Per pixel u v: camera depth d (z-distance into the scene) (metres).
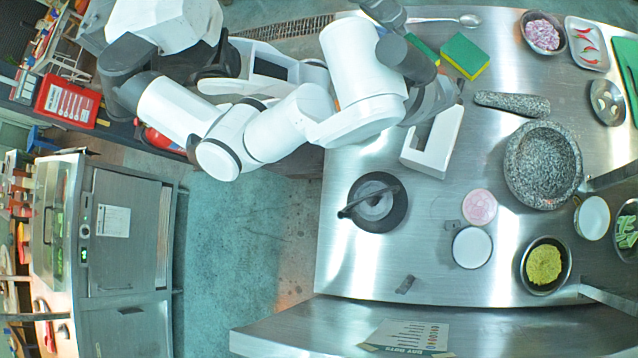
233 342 0.417
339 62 0.321
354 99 0.314
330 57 0.331
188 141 0.496
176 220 1.987
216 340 1.761
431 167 0.578
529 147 0.557
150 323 1.577
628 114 0.491
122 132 1.273
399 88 0.328
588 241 0.512
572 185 0.454
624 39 0.483
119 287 1.356
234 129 0.481
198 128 0.496
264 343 0.400
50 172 1.248
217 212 1.873
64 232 1.094
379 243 0.685
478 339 0.417
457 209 0.637
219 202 1.877
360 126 0.321
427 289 0.633
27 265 2.892
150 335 1.563
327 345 0.409
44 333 1.143
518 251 0.575
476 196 0.618
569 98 0.565
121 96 0.490
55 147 2.762
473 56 0.632
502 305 0.568
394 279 0.661
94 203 1.242
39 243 1.192
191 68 0.748
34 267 1.139
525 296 0.552
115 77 0.460
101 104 1.107
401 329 0.491
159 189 1.654
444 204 0.648
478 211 0.612
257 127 0.442
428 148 0.584
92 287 1.194
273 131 0.423
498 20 0.647
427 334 0.460
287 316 0.538
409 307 0.649
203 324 1.808
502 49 0.638
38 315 0.851
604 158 0.517
